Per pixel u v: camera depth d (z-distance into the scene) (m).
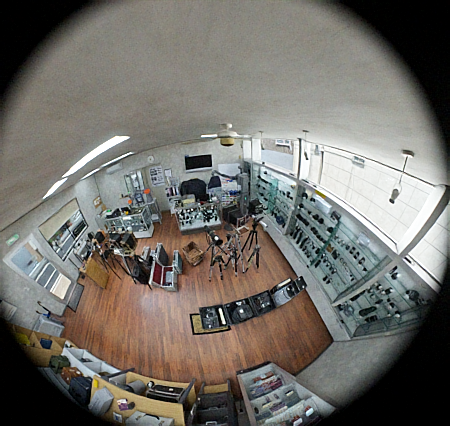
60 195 0.905
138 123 0.502
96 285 1.182
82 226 1.966
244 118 0.810
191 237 3.202
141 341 0.534
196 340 0.821
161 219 4.047
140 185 3.412
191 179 3.874
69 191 1.319
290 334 0.599
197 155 3.517
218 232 3.331
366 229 0.340
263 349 0.517
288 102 0.289
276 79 0.146
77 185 1.720
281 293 1.197
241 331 0.954
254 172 3.520
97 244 1.307
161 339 0.715
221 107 0.538
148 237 3.152
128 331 0.610
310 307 0.893
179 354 0.507
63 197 1.043
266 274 1.970
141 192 3.050
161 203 4.428
